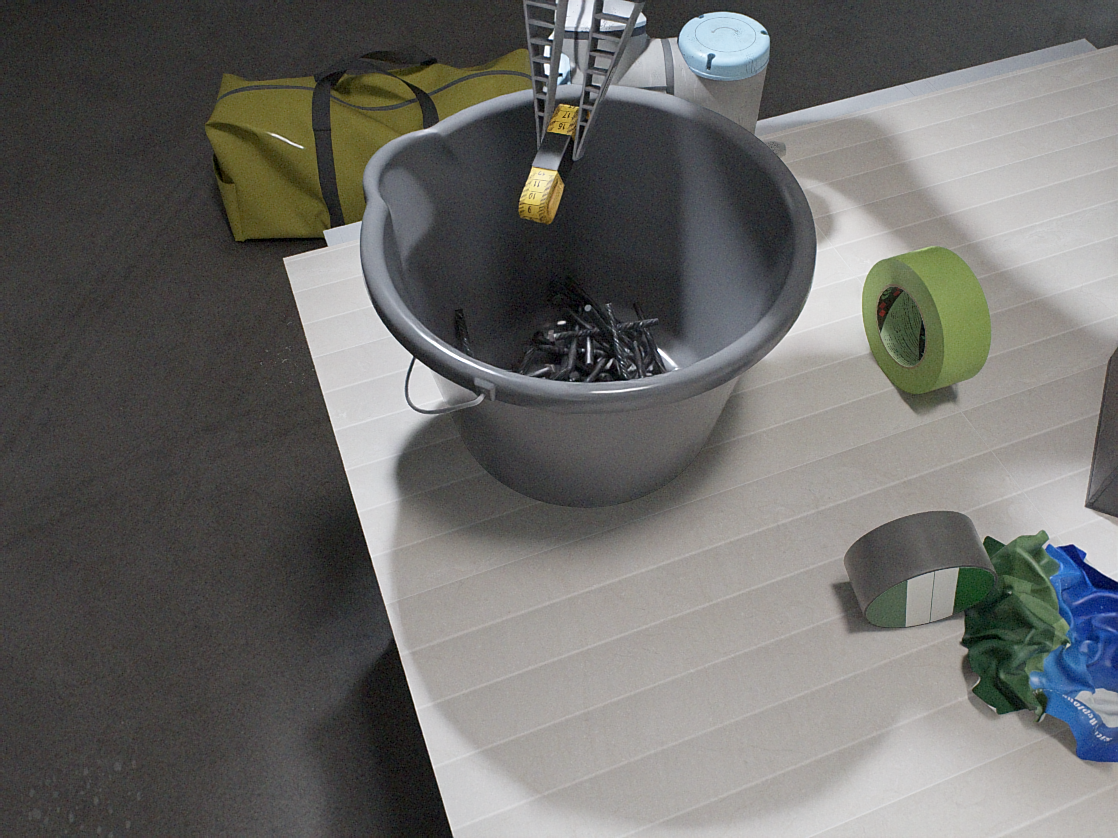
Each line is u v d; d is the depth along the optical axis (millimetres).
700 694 776
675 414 729
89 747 1660
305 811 1595
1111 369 950
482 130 838
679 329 965
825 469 901
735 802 727
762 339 676
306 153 2185
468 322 937
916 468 901
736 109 976
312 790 1615
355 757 1646
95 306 2264
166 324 2229
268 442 2032
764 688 779
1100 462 874
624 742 754
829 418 936
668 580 836
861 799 728
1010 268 1052
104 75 2798
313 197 2284
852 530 863
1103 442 887
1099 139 1179
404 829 1577
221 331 2215
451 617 817
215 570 1857
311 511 1932
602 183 902
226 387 2119
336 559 1868
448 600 826
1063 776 736
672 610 819
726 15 977
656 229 917
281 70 2805
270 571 1854
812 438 922
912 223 1095
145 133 2640
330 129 2175
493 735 758
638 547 855
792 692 776
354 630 1782
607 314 919
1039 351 983
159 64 2827
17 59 2848
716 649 798
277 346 2187
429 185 834
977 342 867
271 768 1636
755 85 965
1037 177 1139
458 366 664
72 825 1585
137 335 2210
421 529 867
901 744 751
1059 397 948
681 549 853
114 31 2929
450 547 856
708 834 714
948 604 781
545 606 822
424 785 1618
